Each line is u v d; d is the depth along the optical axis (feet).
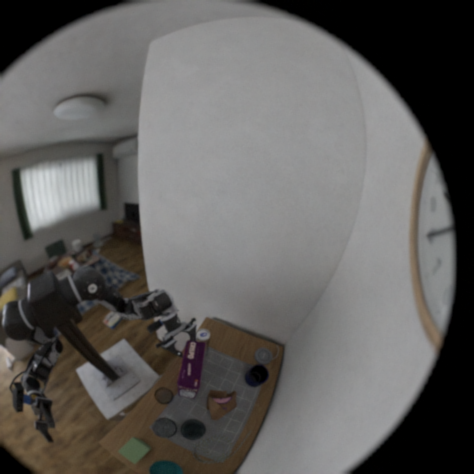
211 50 0.637
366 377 0.274
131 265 8.496
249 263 1.893
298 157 1.062
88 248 10.068
